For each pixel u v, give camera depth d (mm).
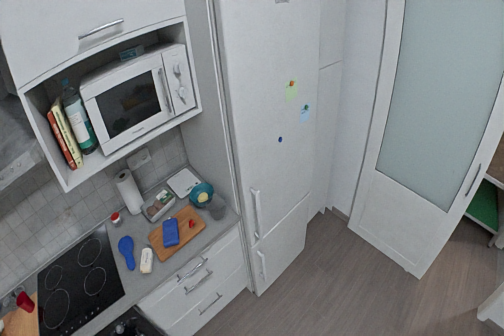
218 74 806
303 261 1949
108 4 569
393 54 1177
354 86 1560
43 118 623
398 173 1489
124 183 1127
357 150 1778
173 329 1224
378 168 1622
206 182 1418
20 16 368
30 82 468
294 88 1036
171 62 832
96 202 1152
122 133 793
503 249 1541
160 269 987
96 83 651
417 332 1314
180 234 1114
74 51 549
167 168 1457
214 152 1115
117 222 1172
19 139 486
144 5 658
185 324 1296
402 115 1302
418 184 1379
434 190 1286
